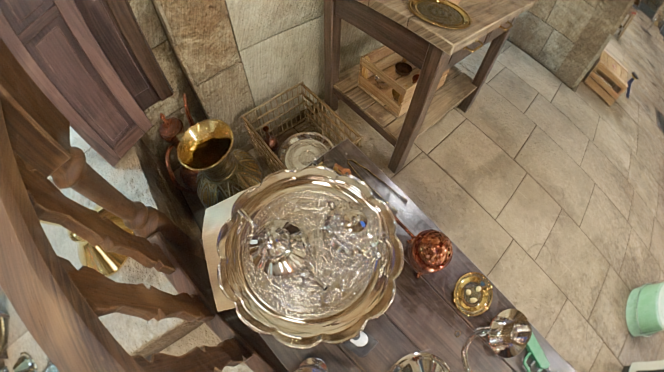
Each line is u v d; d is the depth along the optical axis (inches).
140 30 31.21
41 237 6.69
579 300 39.41
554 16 66.74
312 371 16.43
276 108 53.83
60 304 5.98
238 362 19.35
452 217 51.20
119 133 33.32
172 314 16.13
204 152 35.46
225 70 42.36
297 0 41.03
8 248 5.25
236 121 52.04
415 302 21.74
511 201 52.81
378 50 51.79
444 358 18.81
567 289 41.19
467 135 62.16
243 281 17.33
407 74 57.06
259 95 51.50
